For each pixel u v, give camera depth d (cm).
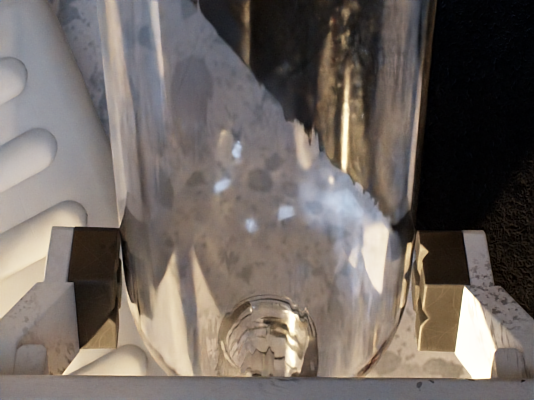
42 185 43.5
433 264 29.6
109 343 30.1
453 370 47.3
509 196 47.2
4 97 43.5
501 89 47.2
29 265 43.3
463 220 47.1
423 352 47.3
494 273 47.1
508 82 47.2
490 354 29.0
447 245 30.0
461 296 29.4
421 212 47.0
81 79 44.4
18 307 28.4
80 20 47.1
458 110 47.2
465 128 47.2
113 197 43.6
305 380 26.2
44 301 28.5
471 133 47.2
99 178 43.6
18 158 43.4
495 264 47.1
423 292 29.5
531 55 47.0
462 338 29.8
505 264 47.1
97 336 30.0
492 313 28.5
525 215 47.2
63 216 43.4
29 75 43.6
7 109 43.5
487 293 29.0
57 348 29.2
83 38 47.1
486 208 47.1
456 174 47.1
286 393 25.9
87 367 43.3
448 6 46.6
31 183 43.4
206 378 26.2
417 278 30.8
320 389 26.0
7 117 43.5
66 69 43.8
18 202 43.4
